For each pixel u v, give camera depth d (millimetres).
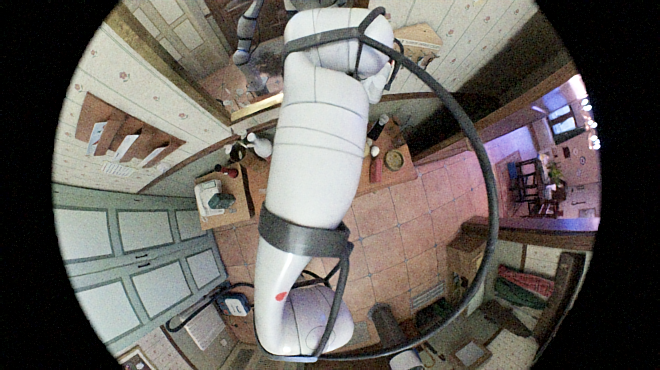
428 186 1571
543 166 752
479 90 583
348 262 95
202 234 1267
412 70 63
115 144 180
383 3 179
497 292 733
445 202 1547
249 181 781
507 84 439
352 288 1443
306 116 83
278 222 86
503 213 1494
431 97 654
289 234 85
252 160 627
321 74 82
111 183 285
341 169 90
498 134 613
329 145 85
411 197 1558
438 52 334
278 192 91
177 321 656
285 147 89
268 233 90
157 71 148
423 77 60
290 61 86
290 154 87
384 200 1556
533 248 406
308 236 86
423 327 1252
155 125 285
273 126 626
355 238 1512
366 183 773
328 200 89
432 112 901
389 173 779
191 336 648
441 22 201
